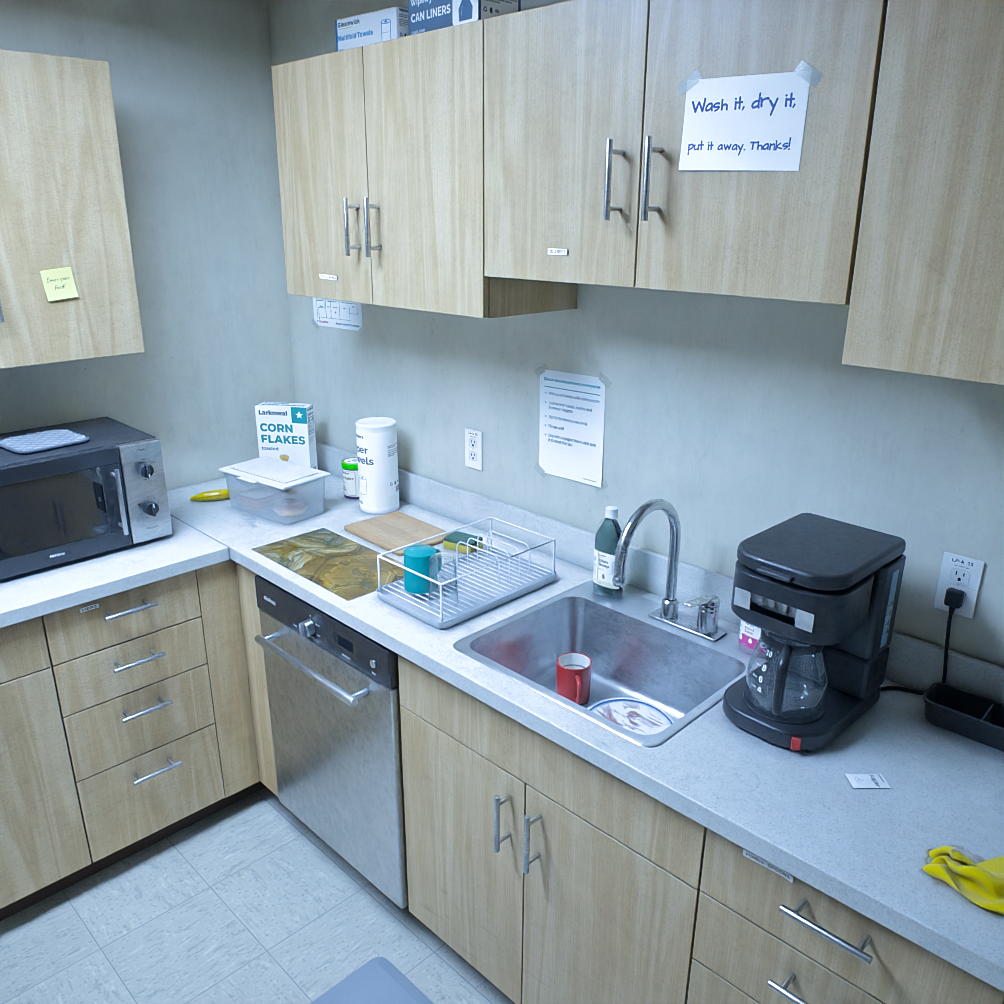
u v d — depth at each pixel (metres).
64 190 2.078
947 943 1.068
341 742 2.132
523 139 1.636
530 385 2.215
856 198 1.222
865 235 1.225
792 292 1.324
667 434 1.942
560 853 1.632
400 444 2.678
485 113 1.689
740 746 1.458
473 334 2.324
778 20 1.240
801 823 1.272
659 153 1.433
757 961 1.337
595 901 1.590
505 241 1.731
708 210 1.394
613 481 2.089
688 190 1.411
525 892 1.745
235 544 2.335
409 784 1.975
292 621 2.161
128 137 2.449
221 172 2.673
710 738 1.480
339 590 2.051
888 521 1.621
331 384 2.878
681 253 1.448
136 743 2.280
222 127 2.640
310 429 2.827
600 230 1.557
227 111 2.639
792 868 1.216
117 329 2.251
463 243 1.819
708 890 1.377
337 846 2.291
